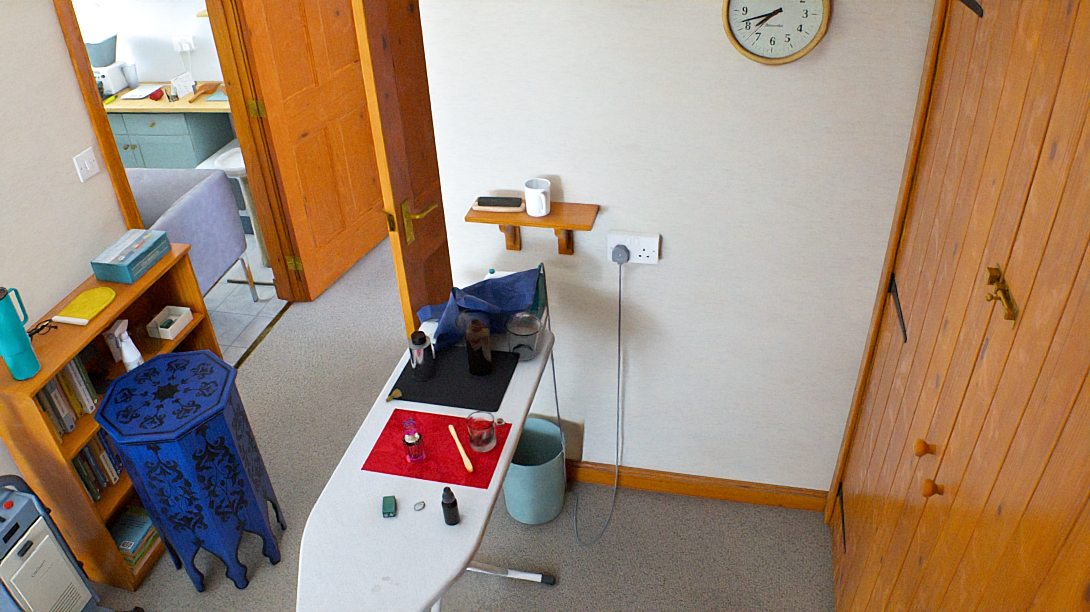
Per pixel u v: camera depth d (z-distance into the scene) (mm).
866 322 2247
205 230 3433
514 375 1999
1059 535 923
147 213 3557
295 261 3787
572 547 2627
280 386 3386
